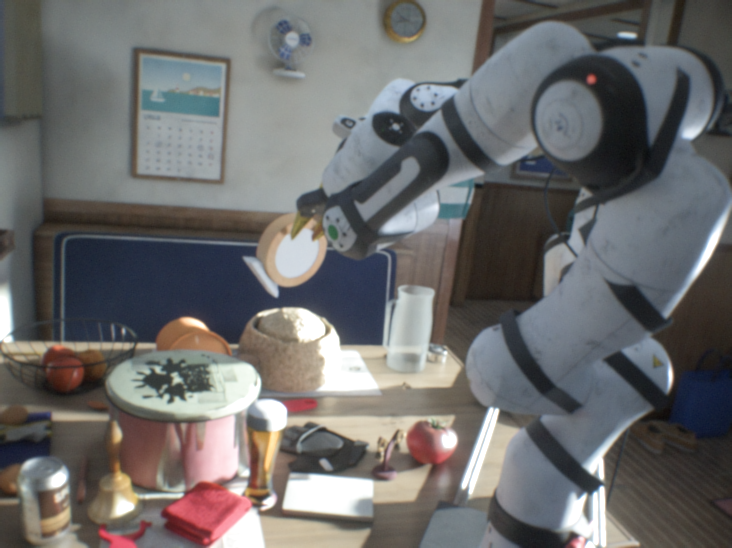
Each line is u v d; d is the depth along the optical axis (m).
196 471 0.981
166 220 2.163
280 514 0.965
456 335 4.018
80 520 0.890
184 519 0.879
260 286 2.071
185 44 2.006
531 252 4.896
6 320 1.672
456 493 1.075
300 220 1.077
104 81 1.976
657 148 0.506
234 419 1.001
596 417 0.708
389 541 0.931
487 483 1.116
